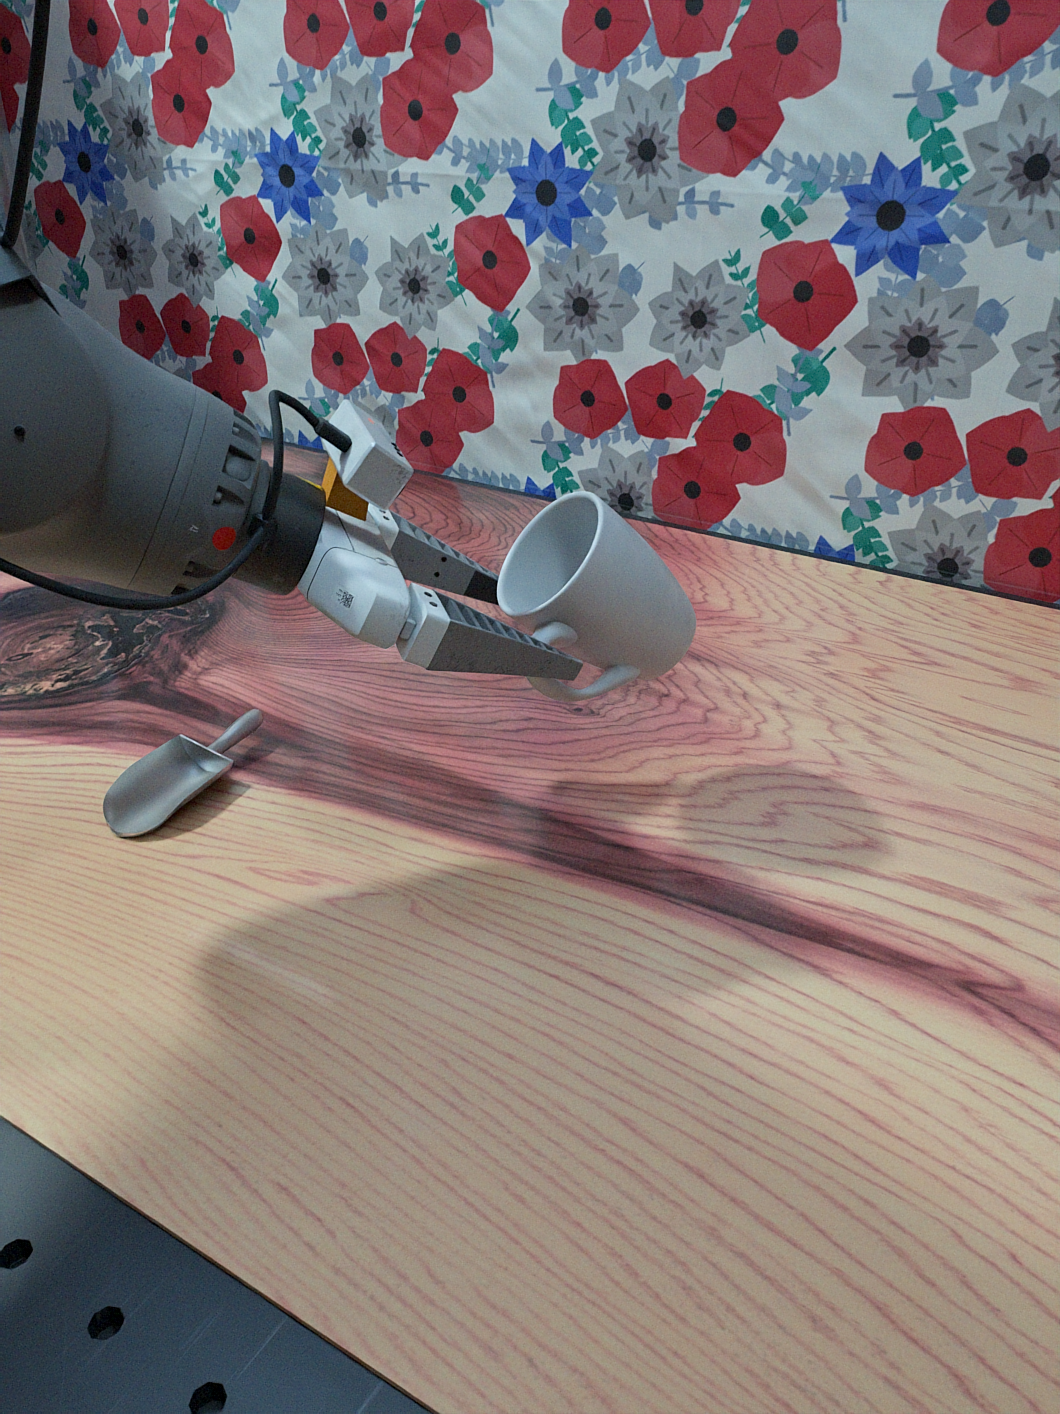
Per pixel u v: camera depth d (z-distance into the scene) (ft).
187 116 4.016
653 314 3.404
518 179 3.447
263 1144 1.502
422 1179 1.457
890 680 2.699
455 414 3.957
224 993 1.748
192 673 2.687
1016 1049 1.667
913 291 2.988
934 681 2.698
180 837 2.106
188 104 3.990
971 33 2.674
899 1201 1.437
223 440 1.620
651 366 3.482
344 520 1.850
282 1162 1.477
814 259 3.087
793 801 2.237
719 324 3.309
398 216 3.731
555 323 3.594
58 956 1.817
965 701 2.611
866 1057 1.649
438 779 2.292
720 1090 1.592
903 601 3.116
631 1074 1.615
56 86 4.285
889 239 2.964
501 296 3.655
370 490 1.667
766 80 2.956
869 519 3.323
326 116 3.712
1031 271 2.822
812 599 3.120
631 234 3.333
